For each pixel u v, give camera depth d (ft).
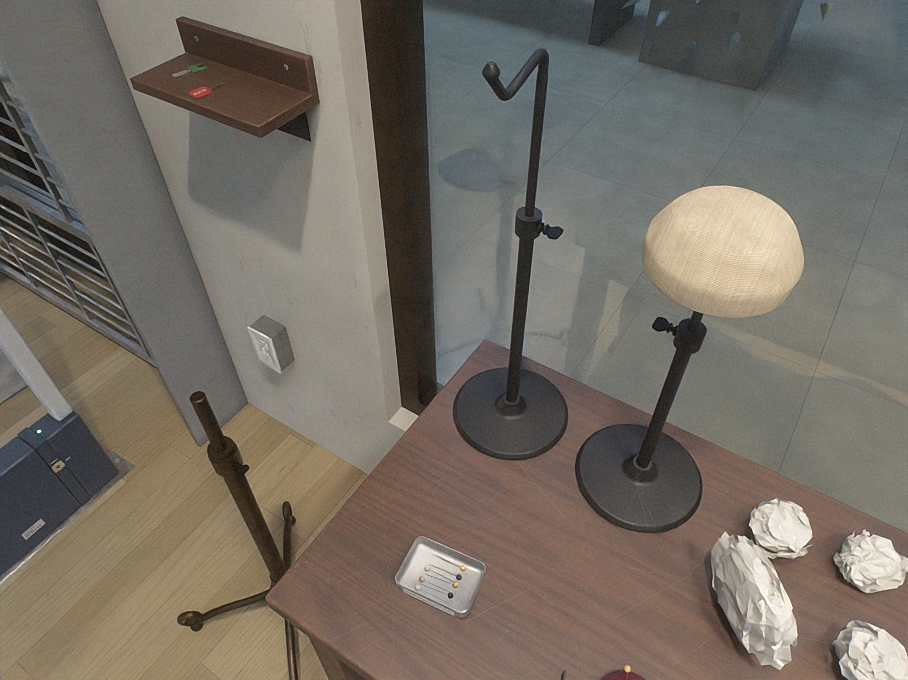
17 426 5.961
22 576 4.999
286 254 4.108
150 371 6.408
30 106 3.482
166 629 4.726
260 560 5.080
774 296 1.668
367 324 4.092
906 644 2.197
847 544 2.329
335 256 3.819
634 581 2.348
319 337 4.550
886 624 2.242
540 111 1.834
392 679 2.128
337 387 4.883
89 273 7.413
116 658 4.592
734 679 2.125
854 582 2.271
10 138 6.351
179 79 3.126
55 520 5.205
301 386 5.235
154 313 4.753
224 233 4.381
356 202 3.402
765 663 2.029
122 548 5.152
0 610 4.824
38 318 6.919
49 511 5.118
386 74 2.975
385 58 2.921
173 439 5.858
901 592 2.317
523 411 2.805
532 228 2.095
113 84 3.817
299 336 4.710
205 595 4.894
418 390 4.593
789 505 2.366
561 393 2.938
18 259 6.734
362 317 4.073
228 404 5.886
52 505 5.120
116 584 4.954
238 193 3.977
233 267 4.613
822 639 2.209
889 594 2.313
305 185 3.554
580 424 2.821
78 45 3.565
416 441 2.764
